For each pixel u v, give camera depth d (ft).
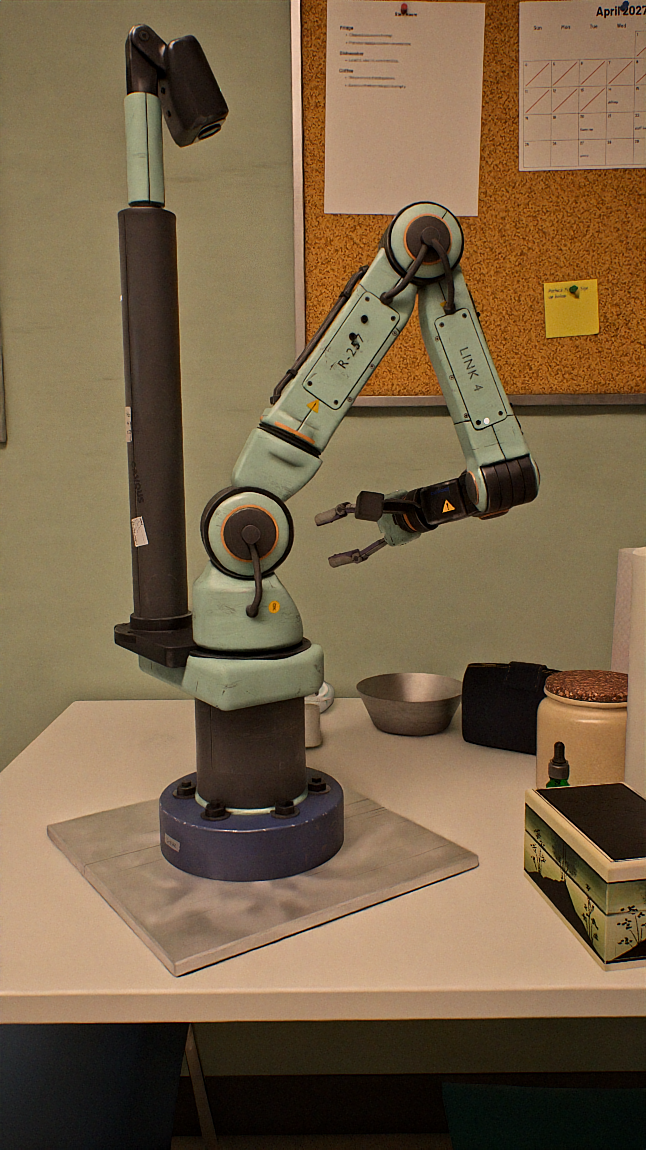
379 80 4.044
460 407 2.588
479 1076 4.745
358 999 2.039
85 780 3.356
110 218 4.161
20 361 4.247
